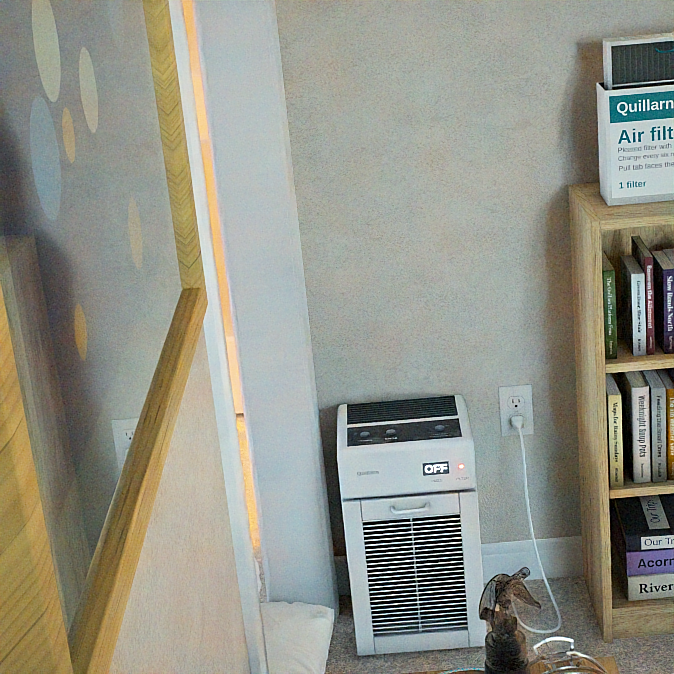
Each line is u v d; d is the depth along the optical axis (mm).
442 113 2783
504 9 2713
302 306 2803
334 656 2914
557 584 3096
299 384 2852
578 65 2750
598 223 2561
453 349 2954
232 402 1379
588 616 2964
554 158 2814
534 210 2851
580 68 2752
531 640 2901
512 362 2964
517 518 3090
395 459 2728
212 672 1196
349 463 2731
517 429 2955
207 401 1318
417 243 2875
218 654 1242
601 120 2631
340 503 3078
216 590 1266
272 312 2800
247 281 2778
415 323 2934
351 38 2733
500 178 2828
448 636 2864
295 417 2877
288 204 2728
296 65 2751
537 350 2954
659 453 2741
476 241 2873
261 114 2664
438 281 2903
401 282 2904
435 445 2720
